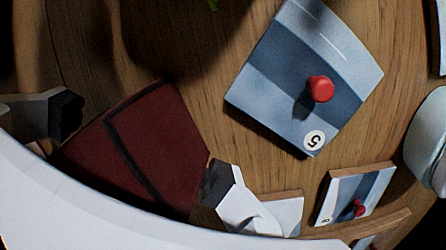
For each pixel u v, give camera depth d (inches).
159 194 2.10
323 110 2.85
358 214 3.62
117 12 2.61
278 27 2.29
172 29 2.78
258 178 4.33
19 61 3.24
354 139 3.44
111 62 3.18
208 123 3.69
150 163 2.12
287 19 2.21
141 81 3.36
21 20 2.39
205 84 3.26
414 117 2.76
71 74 3.40
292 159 3.91
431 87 2.35
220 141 3.88
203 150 3.72
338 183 3.71
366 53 2.20
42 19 2.52
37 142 5.27
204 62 3.05
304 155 3.82
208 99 3.41
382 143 3.37
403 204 4.58
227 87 3.25
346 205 4.14
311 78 2.54
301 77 2.63
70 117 2.15
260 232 2.00
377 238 5.04
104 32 2.83
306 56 2.44
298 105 2.88
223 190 2.82
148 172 2.03
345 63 2.37
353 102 2.68
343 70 2.44
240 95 2.92
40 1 2.20
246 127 3.63
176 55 3.02
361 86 2.50
